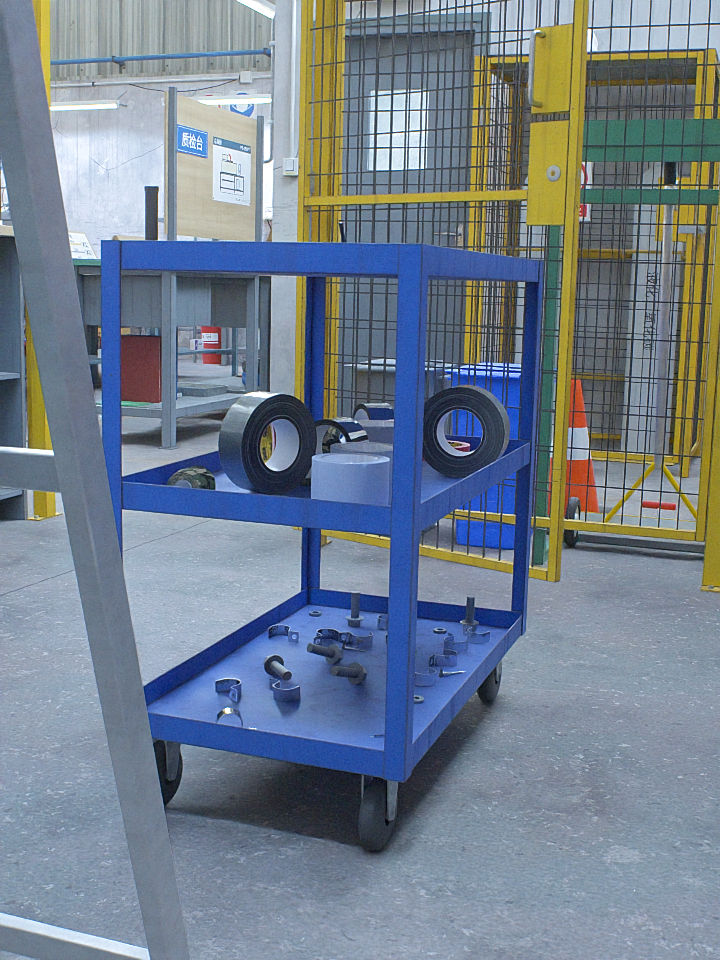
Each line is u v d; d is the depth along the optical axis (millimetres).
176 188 5248
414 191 6001
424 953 1375
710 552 3111
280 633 2165
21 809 1720
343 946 1385
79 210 11808
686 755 1988
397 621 1514
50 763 1888
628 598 3003
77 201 11801
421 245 1432
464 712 2169
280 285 6235
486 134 5053
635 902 1501
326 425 1882
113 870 1550
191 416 6753
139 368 5697
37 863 1561
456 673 1967
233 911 1457
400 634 1516
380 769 1557
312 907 1472
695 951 1389
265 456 1973
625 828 1711
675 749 2014
